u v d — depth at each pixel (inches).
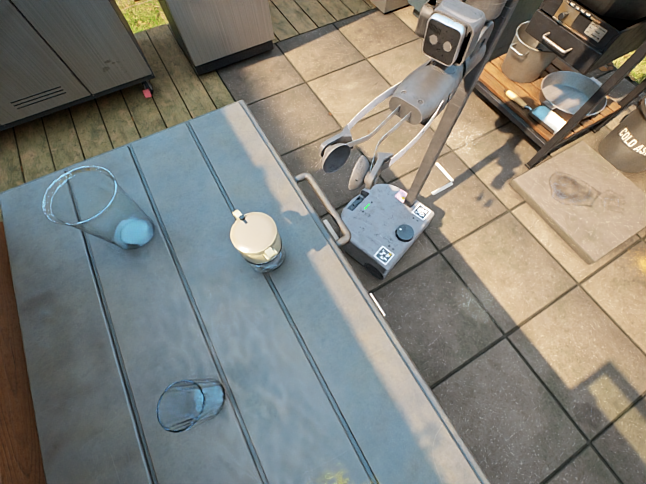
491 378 42.42
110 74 54.69
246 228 18.40
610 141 56.50
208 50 61.07
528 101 55.67
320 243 23.46
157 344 20.32
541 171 55.17
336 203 53.89
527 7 60.41
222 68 68.15
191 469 17.53
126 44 52.28
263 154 26.97
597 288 47.90
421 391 19.29
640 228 50.53
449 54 12.30
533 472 38.03
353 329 20.83
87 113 62.17
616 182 54.31
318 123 61.60
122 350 20.15
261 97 64.53
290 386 19.35
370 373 19.70
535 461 38.50
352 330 20.80
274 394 19.15
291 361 19.96
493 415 40.56
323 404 18.95
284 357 20.05
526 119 54.08
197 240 23.48
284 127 61.08
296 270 22.54
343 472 17.53
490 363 43.22
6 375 21.72
